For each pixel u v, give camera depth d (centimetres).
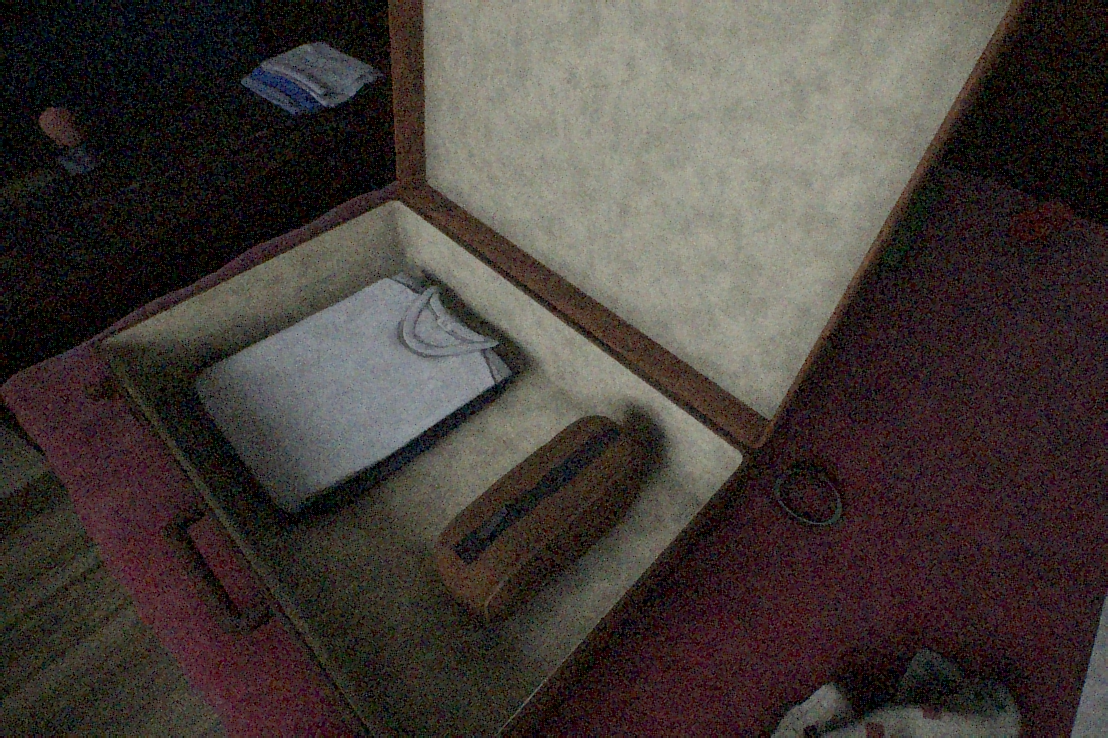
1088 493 70.0
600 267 66.5
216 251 91.8
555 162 64.3
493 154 70.7
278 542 62.0
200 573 52.0
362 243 80.7
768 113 46.6
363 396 69.2
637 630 58.5
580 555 58.5
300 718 53.0
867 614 60.4
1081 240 101.2
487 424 72.2
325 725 52.4
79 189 100.6
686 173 53.9
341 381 70.6
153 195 100.3
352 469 62.8
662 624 58.9
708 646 57.6
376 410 67.9
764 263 52.4
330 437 65.2
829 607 60.4
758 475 69.9
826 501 68.0
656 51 50.8
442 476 67.5
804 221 48.3
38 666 101.4
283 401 68.3
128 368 66.6
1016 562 64.2
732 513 67.1
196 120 115.8
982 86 35.9
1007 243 99.8
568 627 57.7
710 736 52.9
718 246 54.8
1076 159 172.7
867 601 61.3
